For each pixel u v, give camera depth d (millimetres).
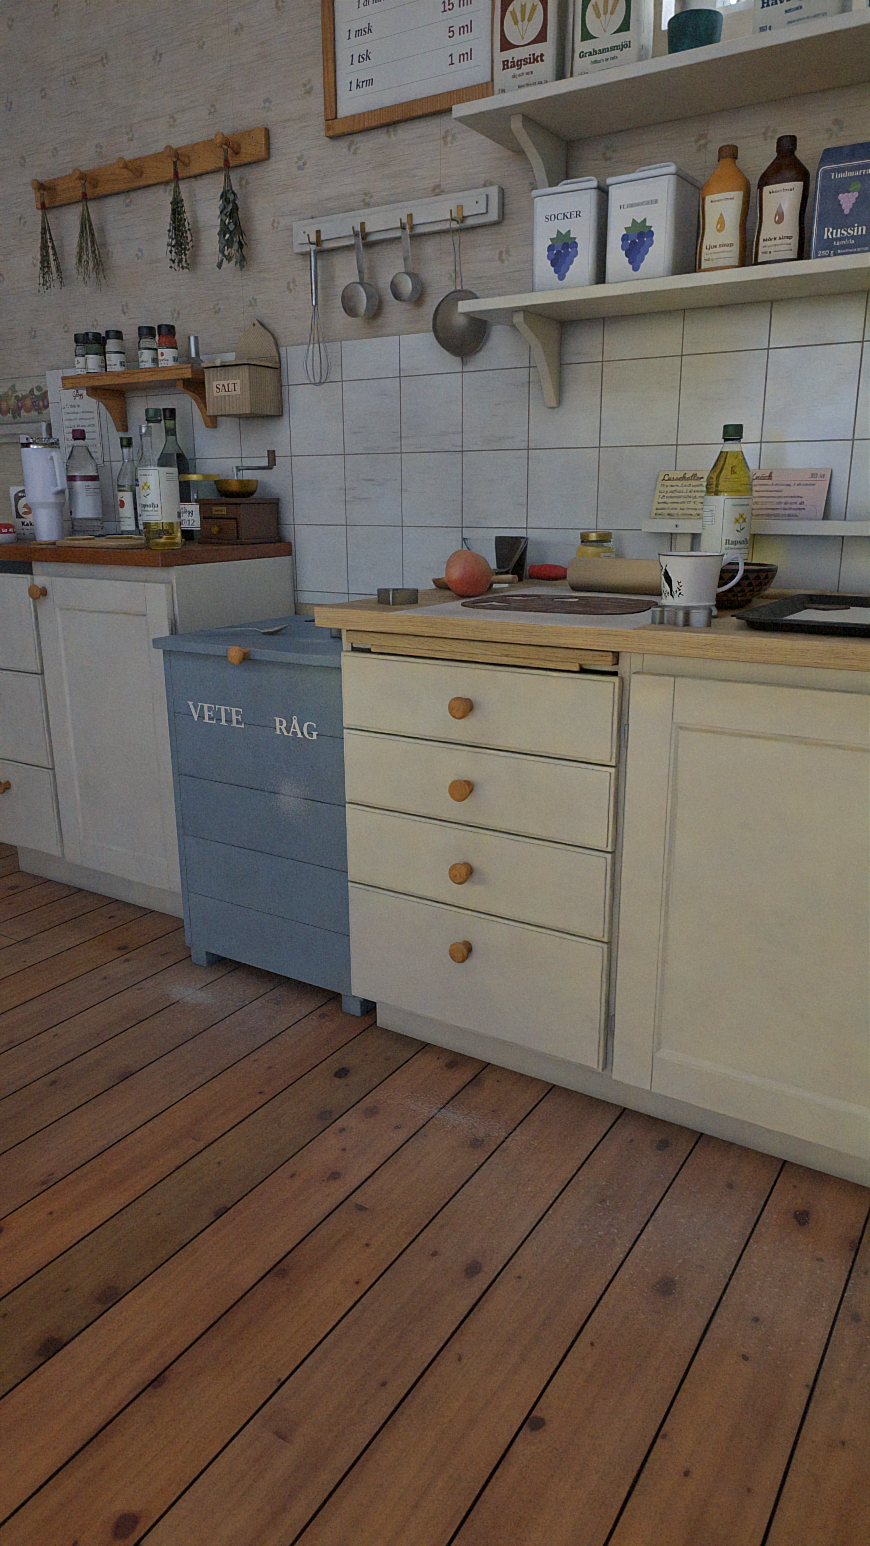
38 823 2512
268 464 2252
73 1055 1830
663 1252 1350
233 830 2016
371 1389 1148
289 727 1873
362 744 1668
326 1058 1818
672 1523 998
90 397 2498
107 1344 1211
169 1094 1710
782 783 1319
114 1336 1222
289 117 2137
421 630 1507
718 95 1629
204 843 2071
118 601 2173
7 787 2534
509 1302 1269
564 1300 1271
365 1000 1961
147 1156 1551
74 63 2412
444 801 1606
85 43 2381
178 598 2110
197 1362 1185
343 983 1951
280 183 2186
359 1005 1948
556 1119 1635
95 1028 1922
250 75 2164
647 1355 1190
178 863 2265
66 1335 1224
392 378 2141
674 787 1398
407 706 1602
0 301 2737
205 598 2175
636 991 1499
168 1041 1874
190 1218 1419
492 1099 1690
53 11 2409
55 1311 1260
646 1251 1352
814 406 1720
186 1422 1109
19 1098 1702
